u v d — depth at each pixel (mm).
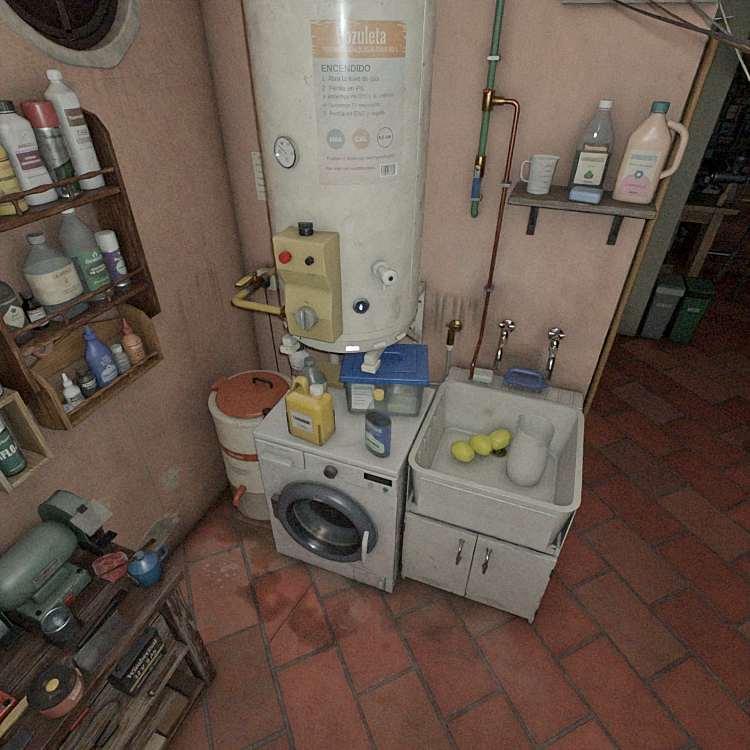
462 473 1747
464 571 1707
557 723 1516
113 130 1323
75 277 1204
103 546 1192
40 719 988
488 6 1259
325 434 1513
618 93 1263
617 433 2608
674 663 1665
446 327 1847
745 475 2366
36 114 1049
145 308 1467
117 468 1606
